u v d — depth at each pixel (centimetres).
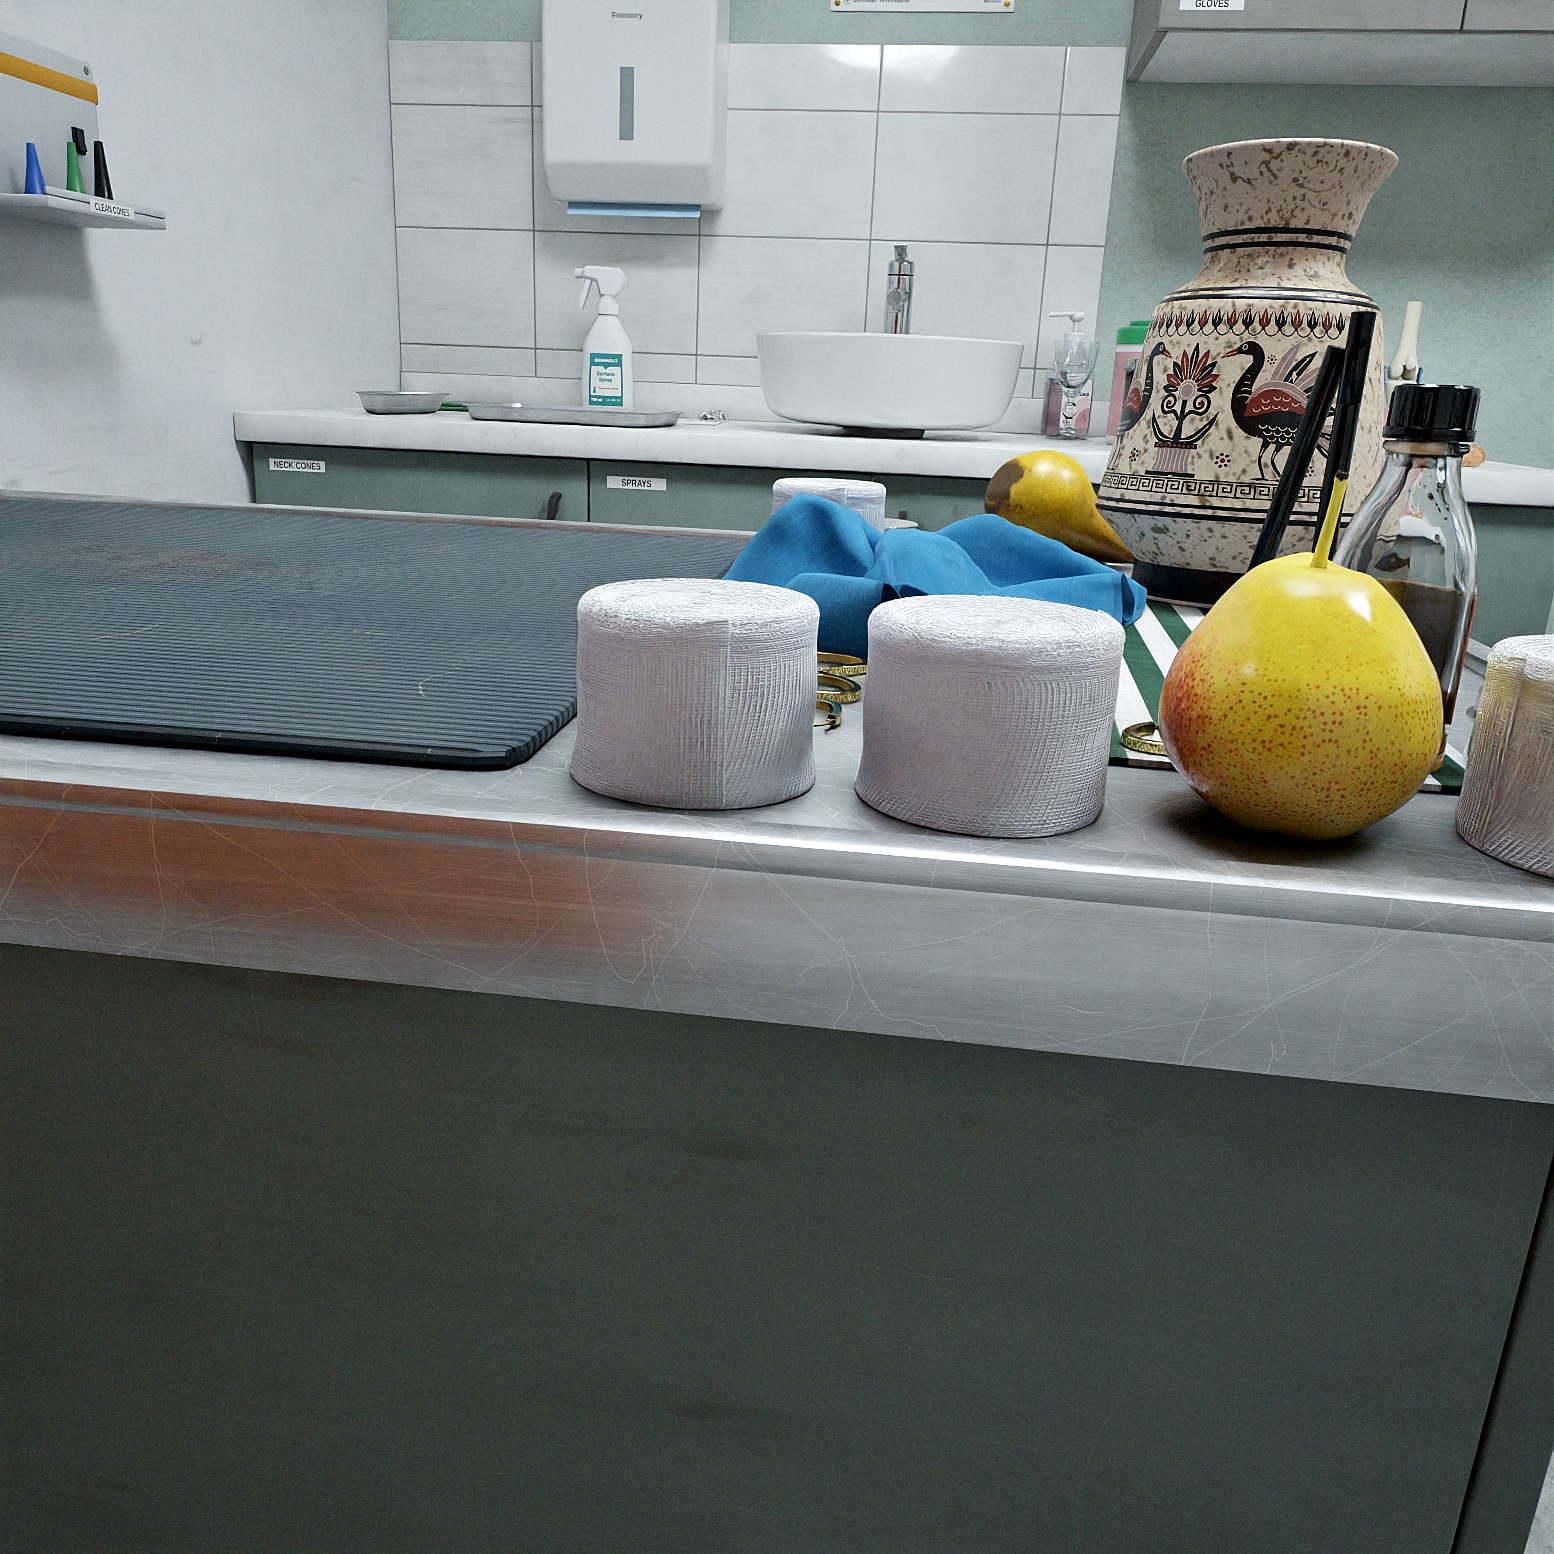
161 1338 40.5
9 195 126.6
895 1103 34.4
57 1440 42.4
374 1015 35.9
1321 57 188.0
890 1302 36.2
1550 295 208.4
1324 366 54.0
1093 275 216.4
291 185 193.8
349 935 31.2
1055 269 216.9
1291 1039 28.6
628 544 78.4
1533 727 30.7
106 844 31.4
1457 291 210.1
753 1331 37.2
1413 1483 35.5
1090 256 215.6
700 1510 39.4
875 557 57.1
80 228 148.1
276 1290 39.3
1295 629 30.8
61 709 37.5
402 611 54.4
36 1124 38.7
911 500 174.6
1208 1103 33.1
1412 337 202.7
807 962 29.7
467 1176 37.0
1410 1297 33.9
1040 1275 35.3
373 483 184.5
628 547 77.0
